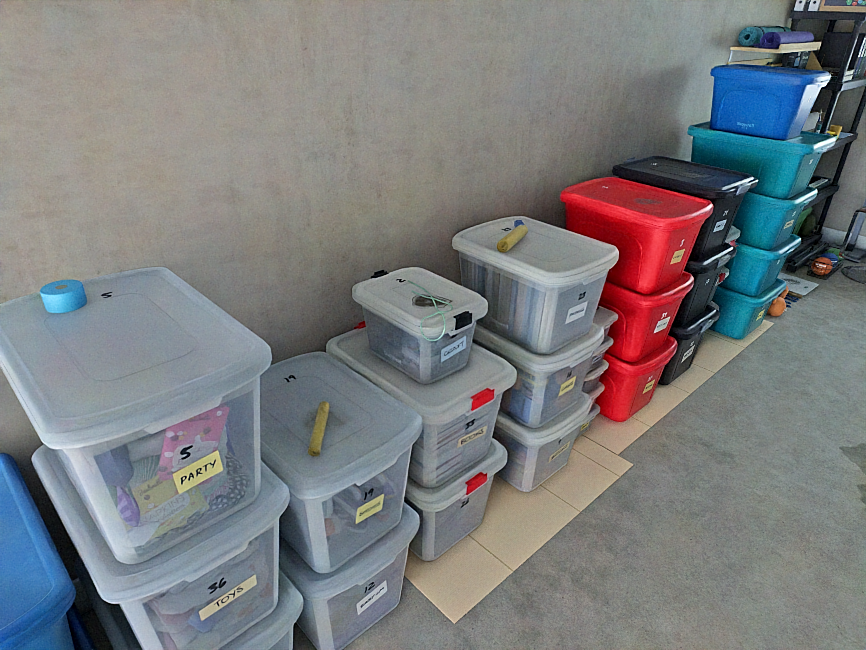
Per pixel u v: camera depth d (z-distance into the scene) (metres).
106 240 1.585
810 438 2.845
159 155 1.600
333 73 1.872
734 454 2.728
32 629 1.094
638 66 3.067
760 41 3.627
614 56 2.888
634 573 2.140
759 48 3.600
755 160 3.255
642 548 2.240
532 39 2.445
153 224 1.655
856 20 3.870
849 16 3.889
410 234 2.365
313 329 2.196
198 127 1.645
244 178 1.793
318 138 1.919
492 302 2.272
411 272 2.087
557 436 2.309
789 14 4.158
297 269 2.048
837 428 2.919
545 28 2.475
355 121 1.993
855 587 2.112
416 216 2.352
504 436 2.421
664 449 2.746
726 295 3.579
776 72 3.063
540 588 2.075
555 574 2.127
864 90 4.635
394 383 1.898
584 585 2.090
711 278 3.021
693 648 1.895
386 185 2.188
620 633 1.933
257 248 1.910
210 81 1.622
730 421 2.946
